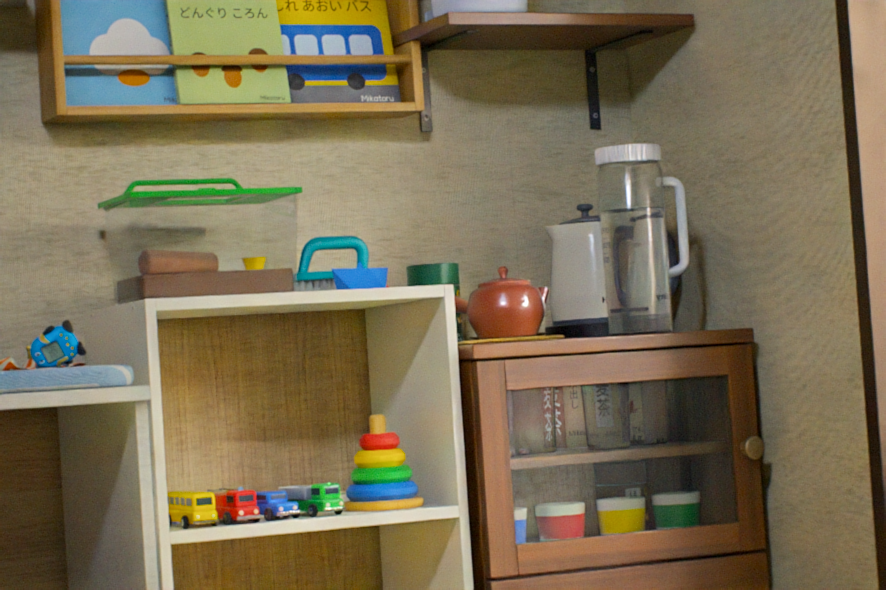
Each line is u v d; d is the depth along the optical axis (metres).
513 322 3.026
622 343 3.032
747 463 3.102
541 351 2.981
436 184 3.308
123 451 2.750
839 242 2.960
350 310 3.205
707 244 3.263
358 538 3.188
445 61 3.326
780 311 3.096
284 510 2.868
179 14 3.116
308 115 3.179
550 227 3.245
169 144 3.144
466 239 3.322
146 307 2.794
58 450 3.024
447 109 3.323
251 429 3.133
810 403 3.039
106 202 2.991
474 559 2.974
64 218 3.076
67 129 3.085
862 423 2.931
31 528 3.002
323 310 3.181
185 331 3.103
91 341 3.025
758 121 3.125
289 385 3.160
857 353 2.934
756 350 3.156
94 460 2.871
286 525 2.852
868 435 2.915
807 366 3.042
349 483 3.188
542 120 3.386
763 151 3.117
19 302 3.043
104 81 3.063
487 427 2.944
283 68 3.155
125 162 3.116
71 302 3.072
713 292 3.254
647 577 3.027
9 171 3.048
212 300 2.831
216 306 2.832
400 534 3.133
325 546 3.167
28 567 2.997
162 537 2.784
